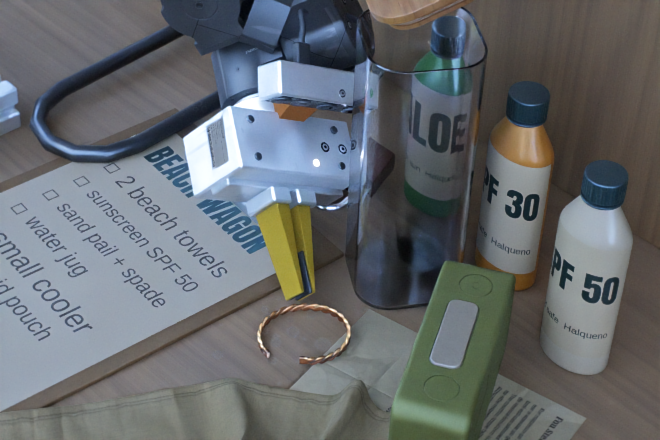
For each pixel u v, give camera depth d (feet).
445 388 3.223
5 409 3.469
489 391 3.456
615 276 3.410
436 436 3.192
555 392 3.578
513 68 4.047
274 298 3.783
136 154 4.159
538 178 3.587
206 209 3.999
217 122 3.686
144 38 4.477
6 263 3.824
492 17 4.018
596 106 3.889
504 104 4.134
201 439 3.434
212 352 3.640
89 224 3.942
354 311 3.757
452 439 3.184
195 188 3.736
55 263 3.830
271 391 3.546
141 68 4.479
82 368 3.568
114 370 3.571
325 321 3.729
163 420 3.471
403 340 3.685
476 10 4.050
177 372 3.589
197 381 3.570
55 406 3.498
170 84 4.425
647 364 3.654
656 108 3.745
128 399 3.516
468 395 3.209
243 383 3.553
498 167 3.626
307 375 3.591
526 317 3.760
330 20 3.724
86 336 3.645
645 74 3.722
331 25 3.731
